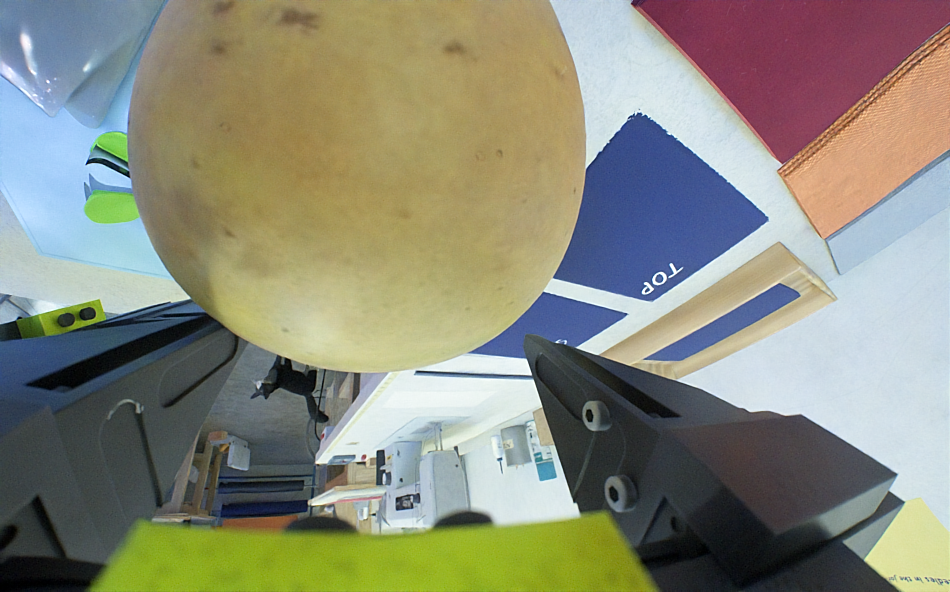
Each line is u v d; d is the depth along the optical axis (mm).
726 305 452
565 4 162
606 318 509
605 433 63
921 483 377
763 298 510
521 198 53
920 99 211
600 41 180
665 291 466
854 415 492
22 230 199
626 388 72
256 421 3132
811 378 570
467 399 770
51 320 93
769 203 332
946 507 348
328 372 2343
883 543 396
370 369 71
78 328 105
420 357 69
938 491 358
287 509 4906
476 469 1542
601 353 646
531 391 805
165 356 50
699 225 345
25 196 177
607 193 285
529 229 58
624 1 163
